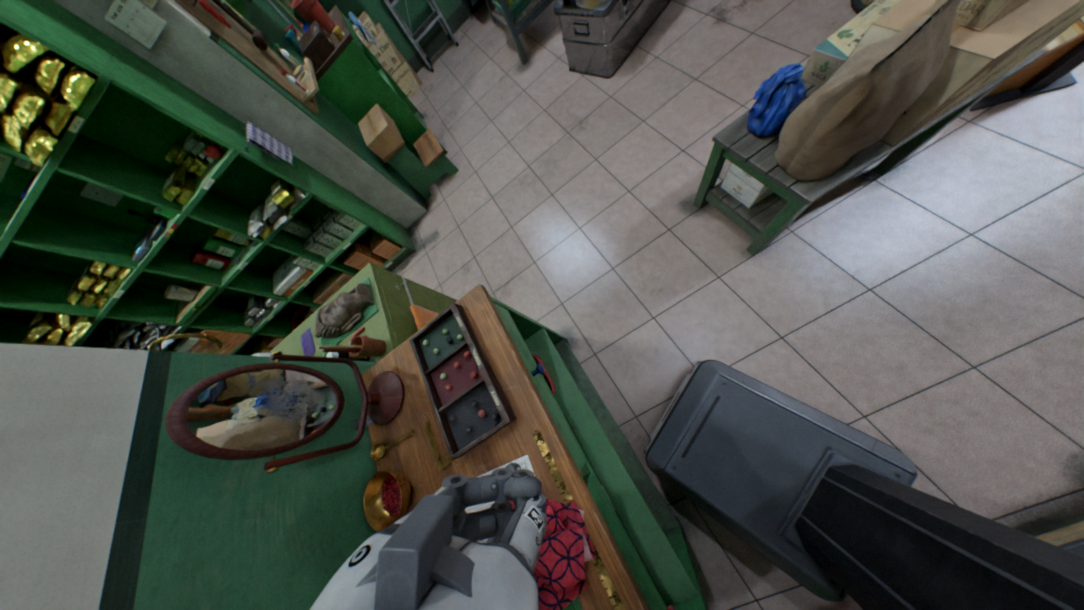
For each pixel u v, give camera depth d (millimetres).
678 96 1419
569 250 1457
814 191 741
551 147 1694
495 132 1951
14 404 288
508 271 1590
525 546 128
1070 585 303
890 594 439
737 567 896
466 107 2174
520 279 1541
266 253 1720
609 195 1441
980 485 743
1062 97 860
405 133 1962
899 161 928
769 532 707
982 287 829
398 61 2346
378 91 1700
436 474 505
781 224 881
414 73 2467
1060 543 623
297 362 563
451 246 1842
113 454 320
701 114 1342
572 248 1452
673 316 1165
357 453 557
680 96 1414
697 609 607
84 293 1286
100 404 333
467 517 168
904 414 830
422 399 563
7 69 760
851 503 578
